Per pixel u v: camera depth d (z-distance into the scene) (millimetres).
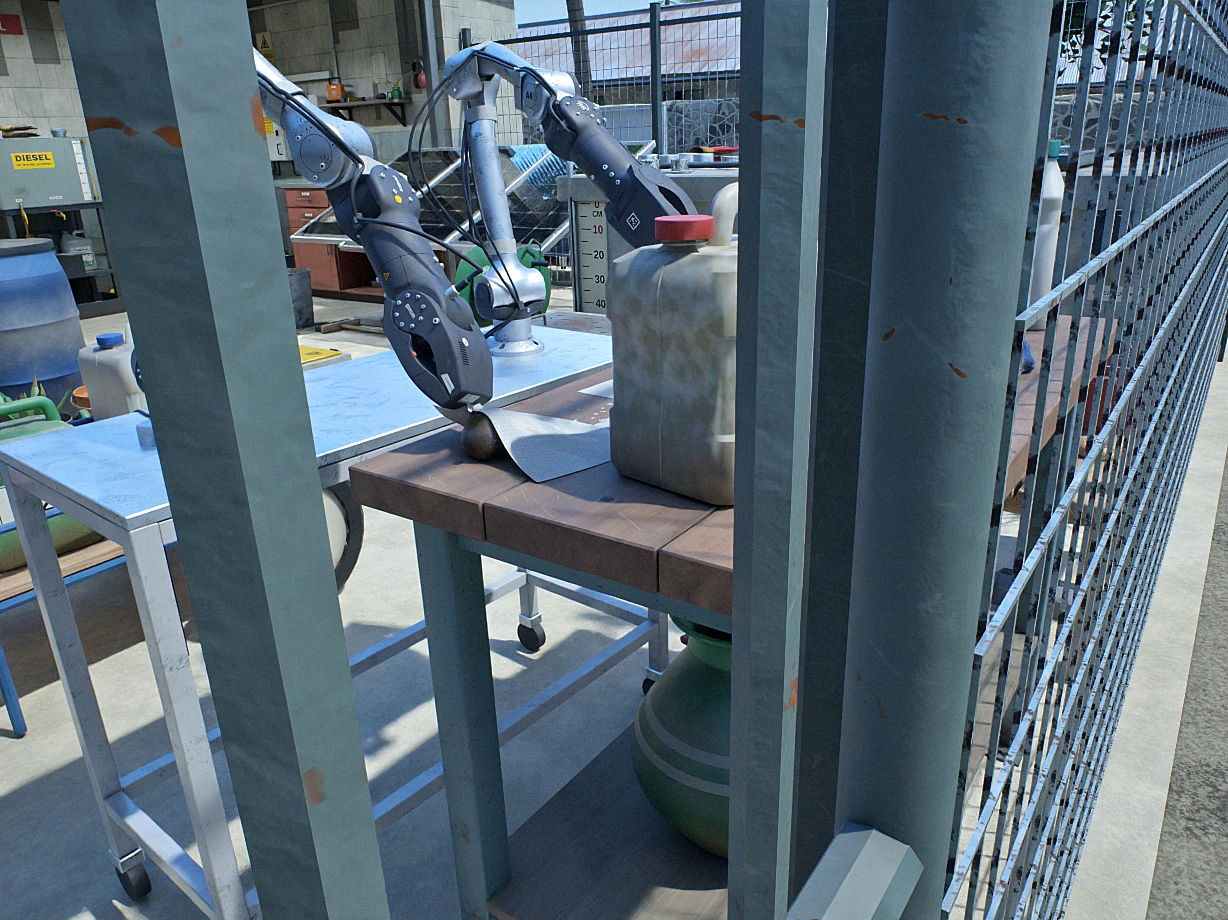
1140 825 1460
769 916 174
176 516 63
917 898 256
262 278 60
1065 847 1049
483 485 821
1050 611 494
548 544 749
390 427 1152
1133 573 1112
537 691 1879
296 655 68
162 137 54
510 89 10375
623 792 1220
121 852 1344
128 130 54
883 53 250
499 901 1051
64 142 6118
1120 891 1336
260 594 65
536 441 879
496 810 1038
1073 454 462
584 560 730
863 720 243
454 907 1353
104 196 55
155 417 60
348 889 77
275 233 60
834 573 310
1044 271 1318
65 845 1499
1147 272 623
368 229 921
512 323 1505
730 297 684
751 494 144
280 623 66
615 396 803
